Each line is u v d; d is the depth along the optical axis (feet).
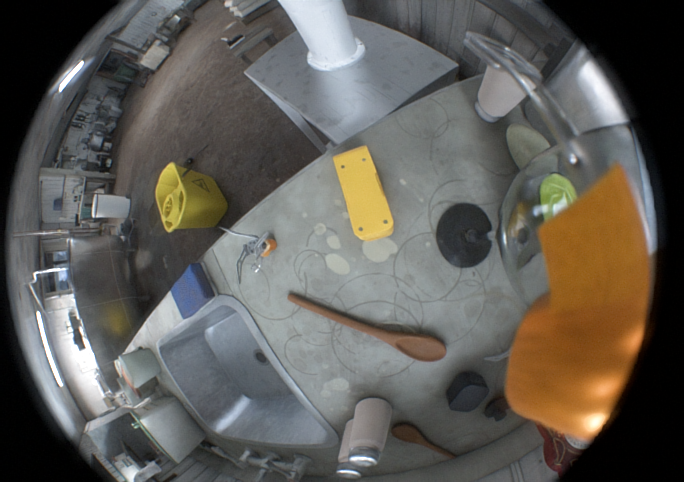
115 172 8.225
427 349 0.706
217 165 4.666
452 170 0.667
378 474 0.820
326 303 0.843
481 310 0.659
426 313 0.728
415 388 0.747
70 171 3.948
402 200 0.734
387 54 0.866
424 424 0.732
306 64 1.022
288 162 4.058
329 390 0.869
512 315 0.610
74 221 6.346
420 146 0.696
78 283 2.836
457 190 0.668
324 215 0.824
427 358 0.701
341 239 0.810
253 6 3.545
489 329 0.646
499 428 0.579
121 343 3.689
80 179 4.985
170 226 3.567
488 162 0.615
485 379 0.643
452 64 0.752
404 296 0.751
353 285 0.806
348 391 0.841
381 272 0.773
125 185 7.170
